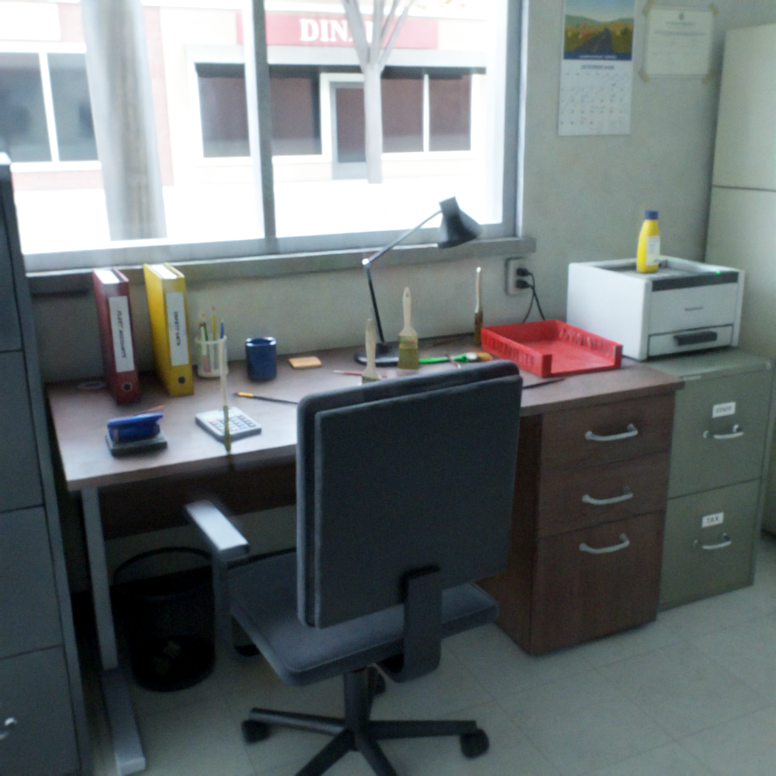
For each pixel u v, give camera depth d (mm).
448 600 1734
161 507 2325
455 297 2745
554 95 2703
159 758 1978
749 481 2553
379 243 2640
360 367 2377
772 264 2788
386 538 1471
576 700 2157
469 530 1565
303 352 2540
